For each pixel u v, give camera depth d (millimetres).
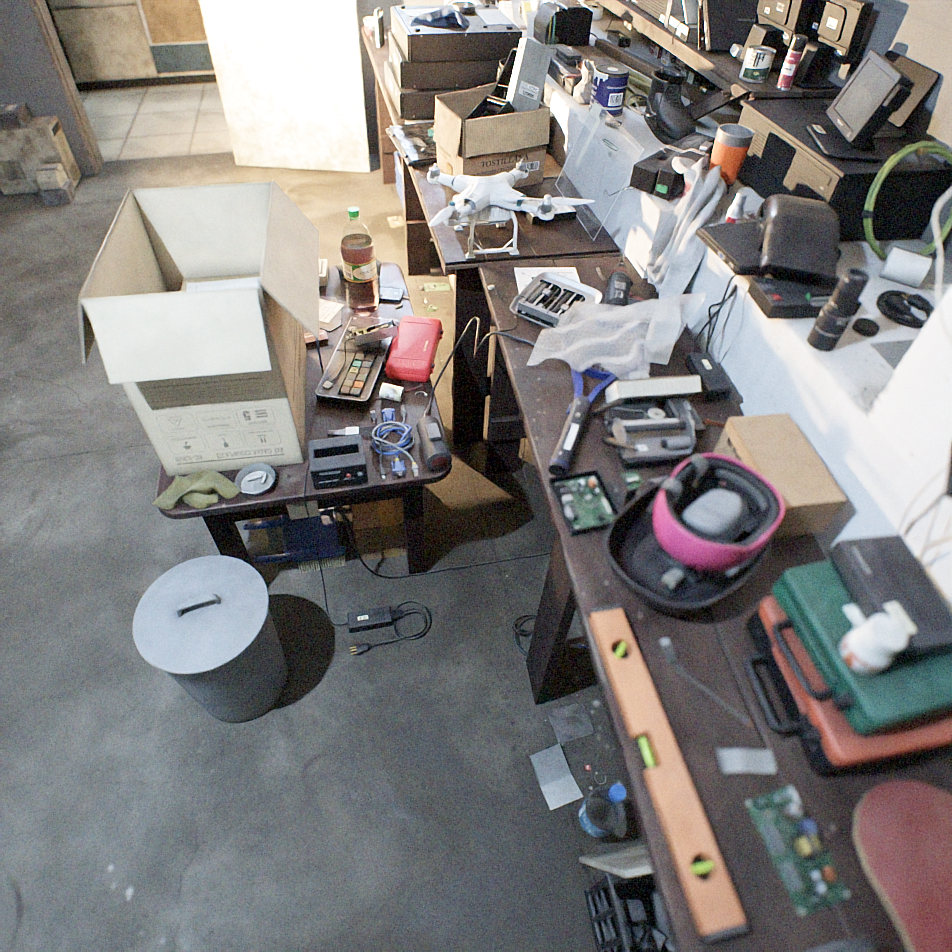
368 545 1960
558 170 2083
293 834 1493
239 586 1468
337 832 1500
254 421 1416
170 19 4513
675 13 1942
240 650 1373
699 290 1520
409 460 1569
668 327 1358
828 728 818
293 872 1440
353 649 1803
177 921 1363
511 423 2059
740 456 1160
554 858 1481
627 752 867
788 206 1265
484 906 1411
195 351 1203
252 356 1227
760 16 1723
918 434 964
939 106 1394
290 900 1402
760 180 1581
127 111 4482
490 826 1523
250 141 3774
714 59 1769
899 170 1336
